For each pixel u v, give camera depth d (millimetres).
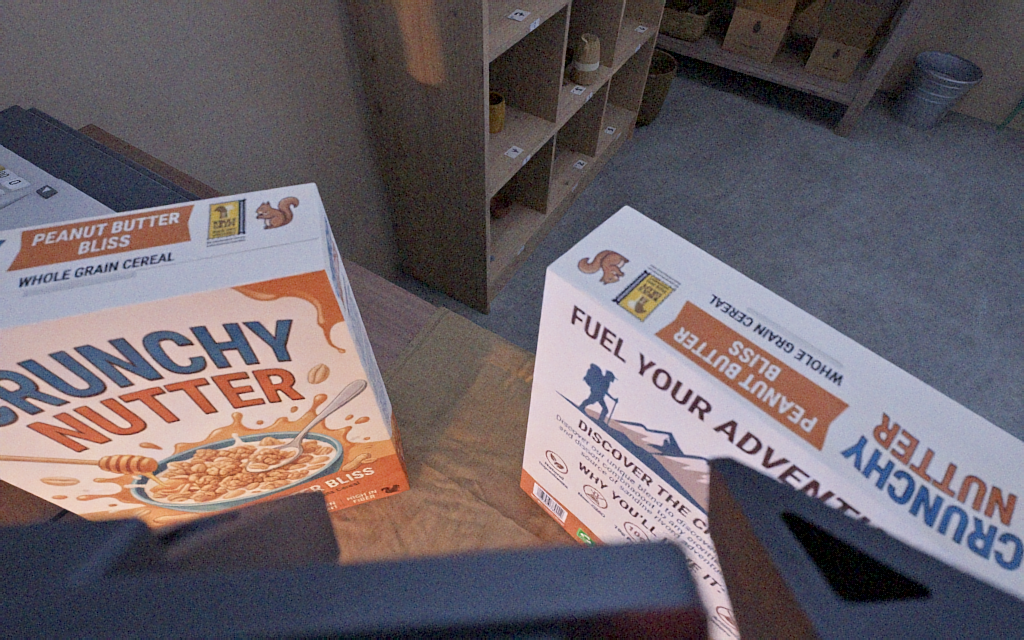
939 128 2509
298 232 247
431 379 548
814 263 1929
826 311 1793
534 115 1559
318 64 1139
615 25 1643
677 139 2372
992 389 1627
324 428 345
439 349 572
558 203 1867
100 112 821
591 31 1697
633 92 2184
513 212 1829
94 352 233
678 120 2465
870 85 2236
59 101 769
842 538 76
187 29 878
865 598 75
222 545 69
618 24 1636
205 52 920
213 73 948
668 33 2622
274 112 1096
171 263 232
